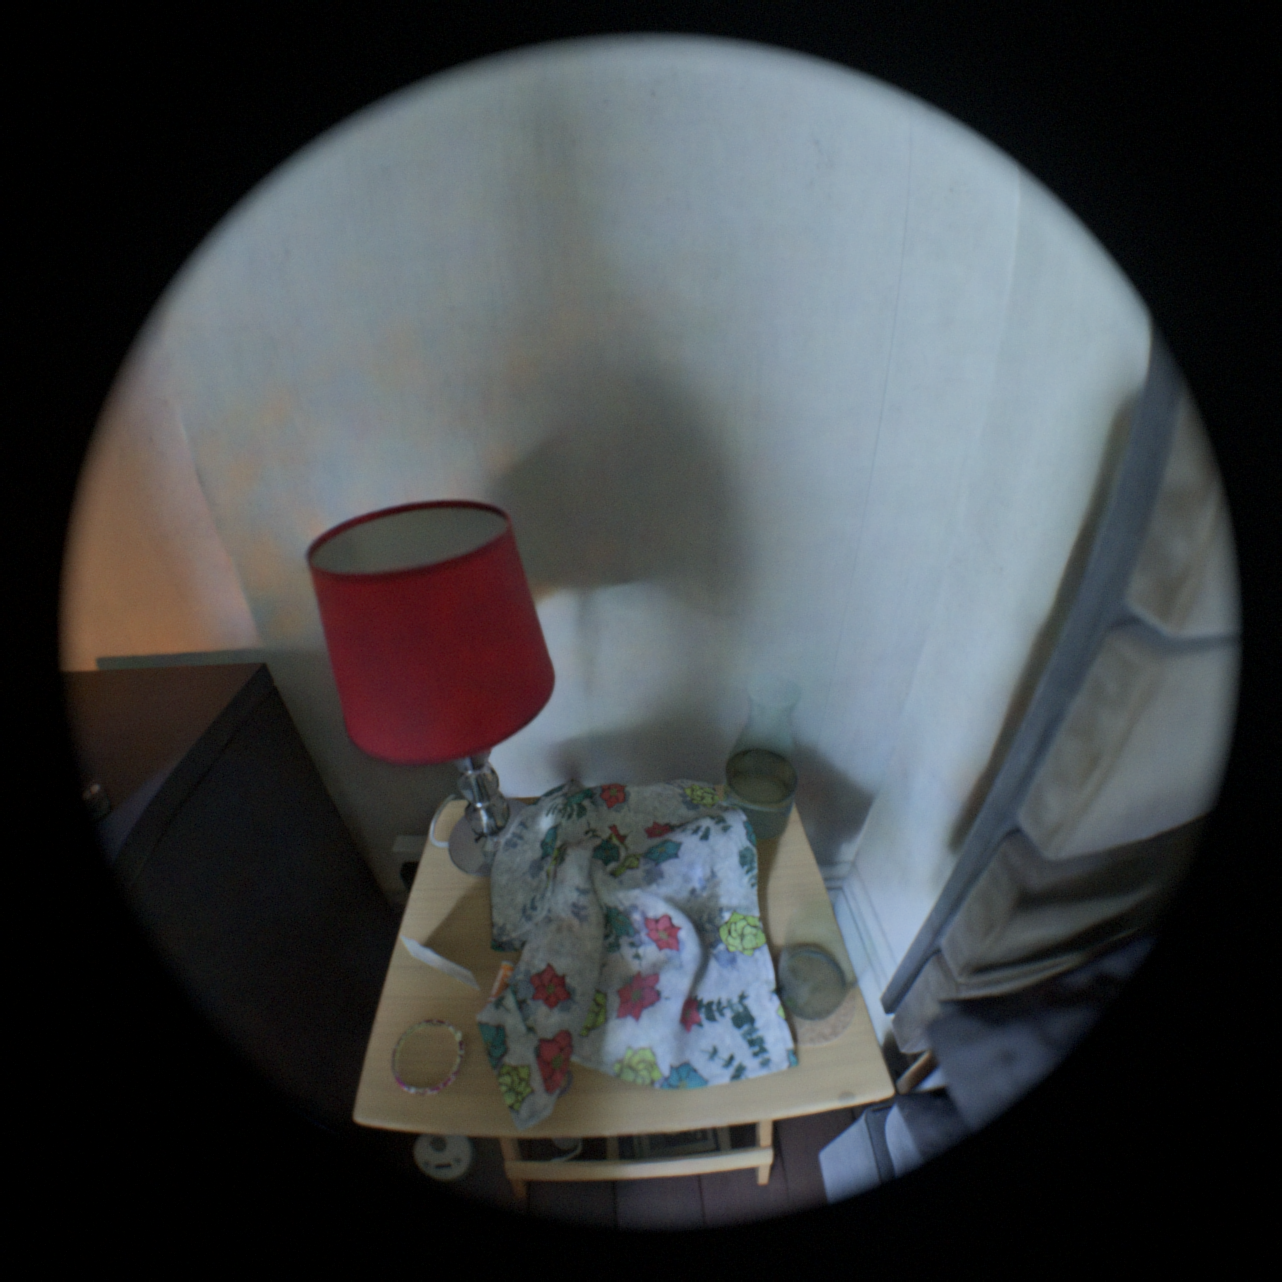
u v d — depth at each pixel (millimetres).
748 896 525
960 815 673
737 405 563
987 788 616
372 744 408
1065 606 484
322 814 709
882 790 902
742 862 525
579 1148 731
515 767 823
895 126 422
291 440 543
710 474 602
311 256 451
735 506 624
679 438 578
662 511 621
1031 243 457
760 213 467
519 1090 387
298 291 466
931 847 745
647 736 808
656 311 509
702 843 522
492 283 484
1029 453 517
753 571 671
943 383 561
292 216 427
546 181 441
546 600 672
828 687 782
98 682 569
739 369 544
